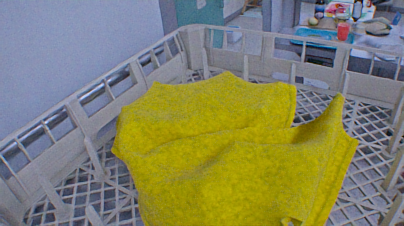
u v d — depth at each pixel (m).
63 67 0.435
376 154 0.363
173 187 0.273
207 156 0.332
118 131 0.396
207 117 0.364
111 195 0.606
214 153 0.336
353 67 1.782
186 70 0.609
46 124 0.393
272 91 0.387
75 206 0.340
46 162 0.366
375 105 0.450
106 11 0.477
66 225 0.513
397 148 0.369
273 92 0.386
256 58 0.543
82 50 0.457
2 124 0.370
